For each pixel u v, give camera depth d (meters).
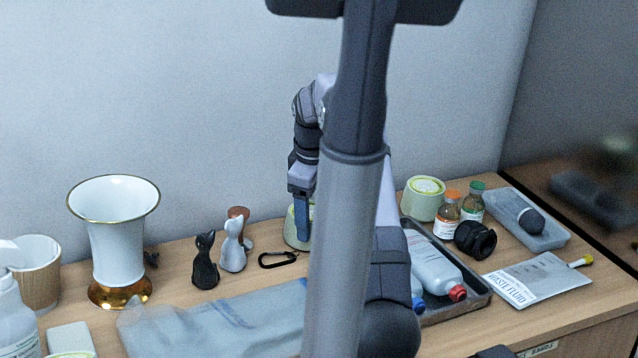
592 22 1.544
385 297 0.924
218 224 1.575
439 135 1.743
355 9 0.532
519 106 1.774
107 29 1.263
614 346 1.551
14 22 1.190
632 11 1.456
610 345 1.541
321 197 0.621
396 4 0.532
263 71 1.441
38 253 1.342
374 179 0.606
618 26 1.490
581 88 1.600
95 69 1.288
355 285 0.658
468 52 1.657
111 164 1.391
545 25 1.657
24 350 1.132
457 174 1.838
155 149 1.418
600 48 1.538
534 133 1.747
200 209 1.535
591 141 1.603
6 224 1.355
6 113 1.256
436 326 1.381
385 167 0.989
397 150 1.706
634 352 1.609
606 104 1.550
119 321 1.325
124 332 1.304
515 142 1.808
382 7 0.531
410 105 1.656
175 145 1.433
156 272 1.444
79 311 1.338
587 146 1.615
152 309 1.357
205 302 1.384
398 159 1.721
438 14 0.591
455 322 1.394
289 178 1.392
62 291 1.379
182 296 1.393
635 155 1.511
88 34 1.252
